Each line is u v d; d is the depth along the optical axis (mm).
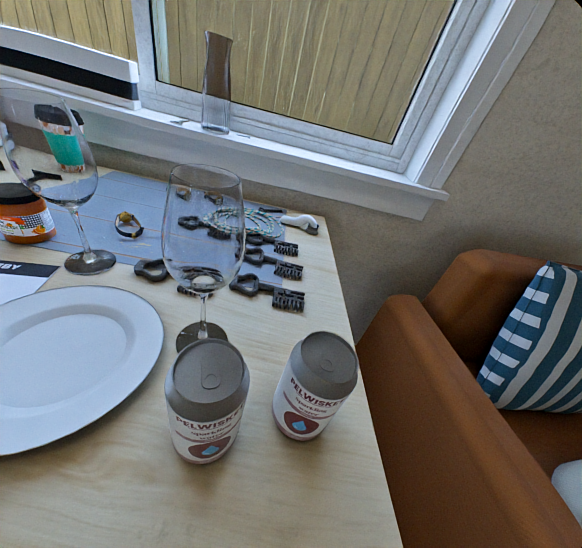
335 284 523
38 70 667
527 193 803
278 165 758
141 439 245
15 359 273
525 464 459
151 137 722
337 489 249
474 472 478
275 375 331
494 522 437
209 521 212
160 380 293
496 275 662
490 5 614
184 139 722
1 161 574
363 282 1043
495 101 663
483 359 899
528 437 690
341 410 313
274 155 715
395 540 230
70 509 202
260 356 349
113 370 283
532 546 393
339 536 223
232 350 210
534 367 626
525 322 622
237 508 222
